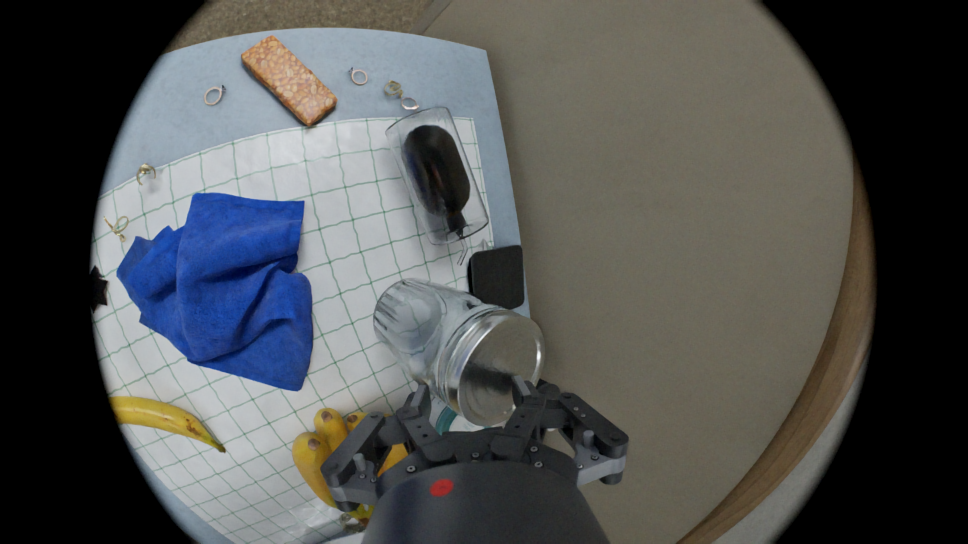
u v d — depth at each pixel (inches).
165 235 4.61
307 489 8.92
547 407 5.39
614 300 13.61
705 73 6.00
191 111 4.48
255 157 6.76
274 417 8.13
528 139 14.24
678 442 12.01
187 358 5.33
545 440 24.14
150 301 4.27
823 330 4.82
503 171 14.85
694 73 6.34
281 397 8.38
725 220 7.82
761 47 3.64
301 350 8.49
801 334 5.76
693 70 6.31
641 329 12.71
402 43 9.36
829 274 4.42
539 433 4.79
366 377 11.00
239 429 6.98
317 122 8.05
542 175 14.52
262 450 7.57
